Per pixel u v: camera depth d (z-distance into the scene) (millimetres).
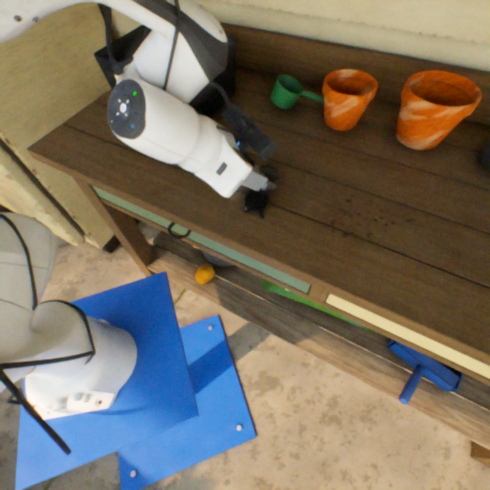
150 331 653
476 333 448
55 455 531
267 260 550
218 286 1202
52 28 904
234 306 1151
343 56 775
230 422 1104
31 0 250
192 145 393
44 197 1093
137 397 579
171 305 685
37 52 893
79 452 532
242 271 1237
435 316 465
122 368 579
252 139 474
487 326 453
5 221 354
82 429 552
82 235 1329
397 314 470
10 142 922
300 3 756
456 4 620
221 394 1159
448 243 540
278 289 1110
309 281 531
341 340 1062
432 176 638
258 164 680
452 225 563
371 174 648
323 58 804
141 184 658
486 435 887
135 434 544
